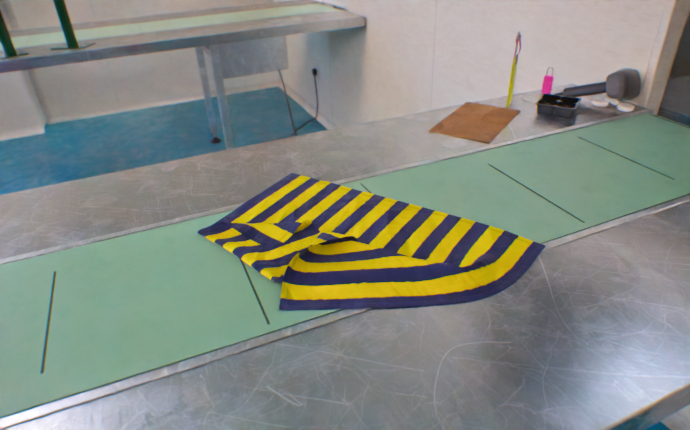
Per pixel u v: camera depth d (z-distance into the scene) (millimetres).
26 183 2680
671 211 751
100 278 662
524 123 1089
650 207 768
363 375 504
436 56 1917
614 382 482
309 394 486
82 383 507
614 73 1105
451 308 586
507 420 451
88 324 585
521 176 871
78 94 3529
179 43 2098
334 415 464
